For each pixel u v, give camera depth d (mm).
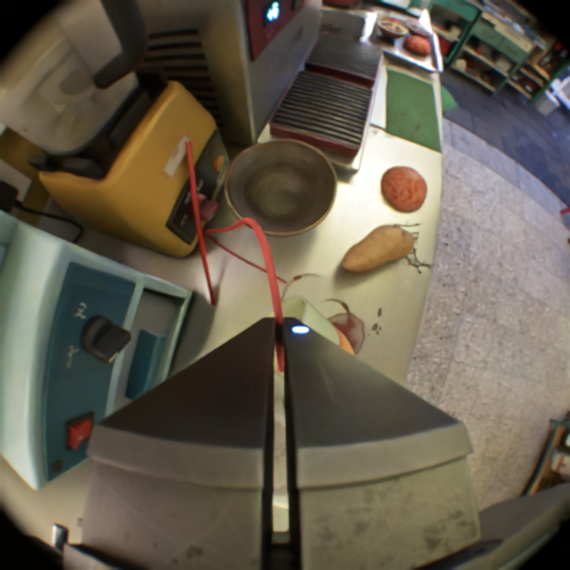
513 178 1429
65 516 98
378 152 380
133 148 176
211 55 196
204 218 275
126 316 187
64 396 116
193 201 259
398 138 388
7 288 95
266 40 207
